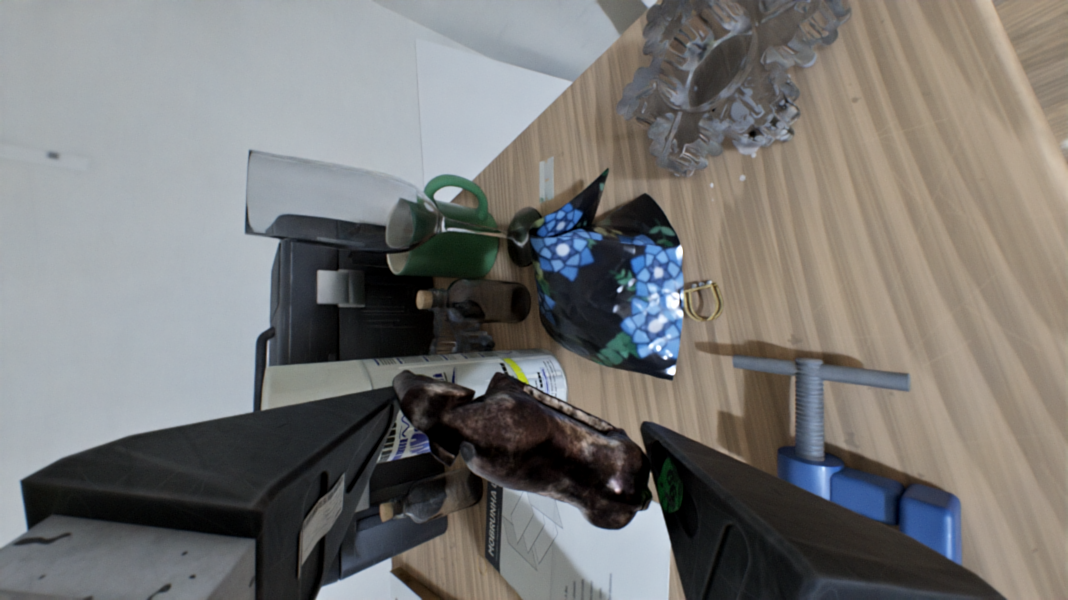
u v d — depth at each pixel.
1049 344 0.127
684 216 0.234
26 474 0.447
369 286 0.475
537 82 1.094
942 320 0.147
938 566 0.051
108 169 0.554
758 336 0.198
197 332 0.569
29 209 0.498
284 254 0.434
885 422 0.158
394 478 0.440
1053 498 0.125
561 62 1.146
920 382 0.151
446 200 0.878
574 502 0.087
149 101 0.602
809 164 0.183
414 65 0.932
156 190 0.581
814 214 0.181
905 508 0.136
